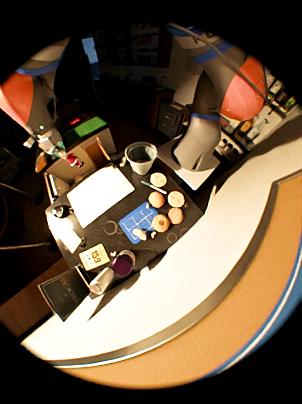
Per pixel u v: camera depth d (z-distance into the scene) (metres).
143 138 1.756
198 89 0.180
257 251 0.080
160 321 0.100
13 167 1.307
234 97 0.110
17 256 1.107
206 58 0.061
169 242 0.399
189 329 0.059
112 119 1.997
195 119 0.267
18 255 1.115
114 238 0.405
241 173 0.424
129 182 0.474
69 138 0.589
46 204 1.407
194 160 0.398
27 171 1.657
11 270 0.997
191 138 0.328
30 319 0.196
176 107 0.988
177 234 0.408
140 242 0.401
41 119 0.158
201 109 0.230
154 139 1.747
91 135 0.607
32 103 0.106
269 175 0.171
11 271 0.990
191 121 0.285
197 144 0.329
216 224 0.264
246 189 0.254
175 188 0.464
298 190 0.059
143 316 0.127
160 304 0.138
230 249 0.140
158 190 0.458
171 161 0.471
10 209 1.074
